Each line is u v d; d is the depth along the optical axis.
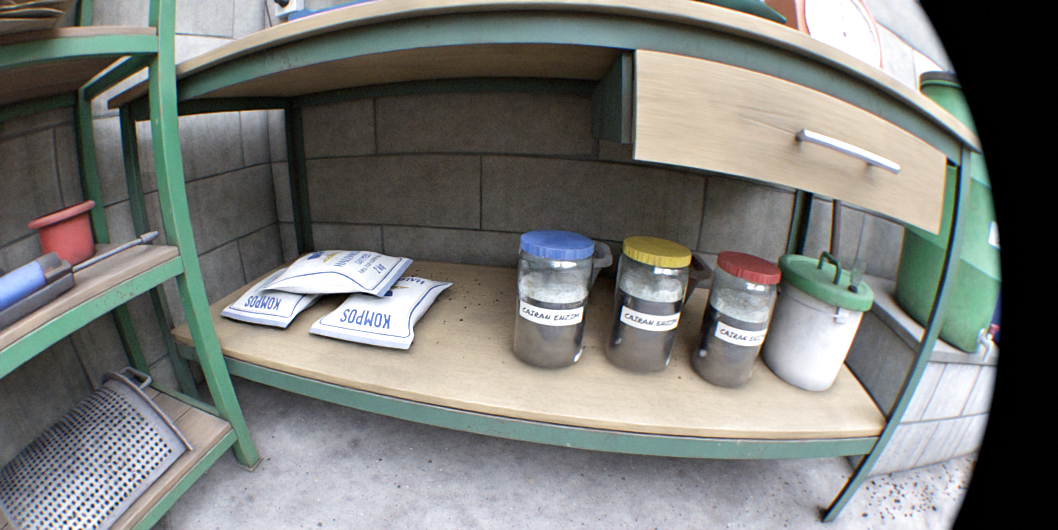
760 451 0.448
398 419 0.921
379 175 1.135
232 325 0.821
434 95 0.991
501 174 1.026
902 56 0.369
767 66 0.276
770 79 0.267
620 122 0.389
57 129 0.514
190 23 0.770
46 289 0.340
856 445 0.372
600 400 0.563
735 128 0.307
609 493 0.673
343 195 1.197
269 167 1.233
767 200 0.794
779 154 0.296
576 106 0.890
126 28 0.355
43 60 0.251
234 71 0.480
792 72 0.264
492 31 0.370
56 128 0.511
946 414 0.312
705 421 0.486
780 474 0.600
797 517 0.482
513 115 0.951
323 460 0.793
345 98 1.055
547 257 0.575
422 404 0.606
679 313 0.573
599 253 0.887
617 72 0.389
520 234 1.075
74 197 0.598
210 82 0.498
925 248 0.373
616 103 0.414
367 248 1.244
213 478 0.716
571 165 0.957
